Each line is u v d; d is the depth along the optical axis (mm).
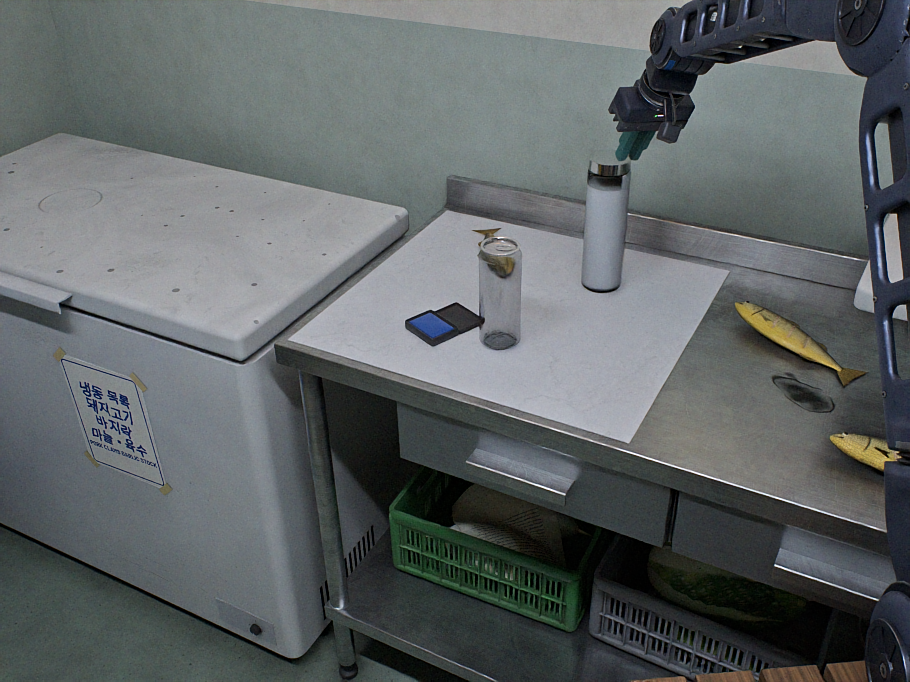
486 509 1936
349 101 1948
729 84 1558
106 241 1773
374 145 1974
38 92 2259
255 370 1549
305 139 2057
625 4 1574
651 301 1570
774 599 1669
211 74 2093
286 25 1928
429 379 1392
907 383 730
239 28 1990
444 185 1939
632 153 1453
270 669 1973
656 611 1624
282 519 1740
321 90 1968
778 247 1617
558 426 1294
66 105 2339
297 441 1718
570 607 1720
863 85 1461
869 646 750
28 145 2202
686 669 1669
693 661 1642
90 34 2211
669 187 1701
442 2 1733
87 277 1655
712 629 1576
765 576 1256
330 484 1654
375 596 1853
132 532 1994
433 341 1458
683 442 1261
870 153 784
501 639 1760
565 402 1338
